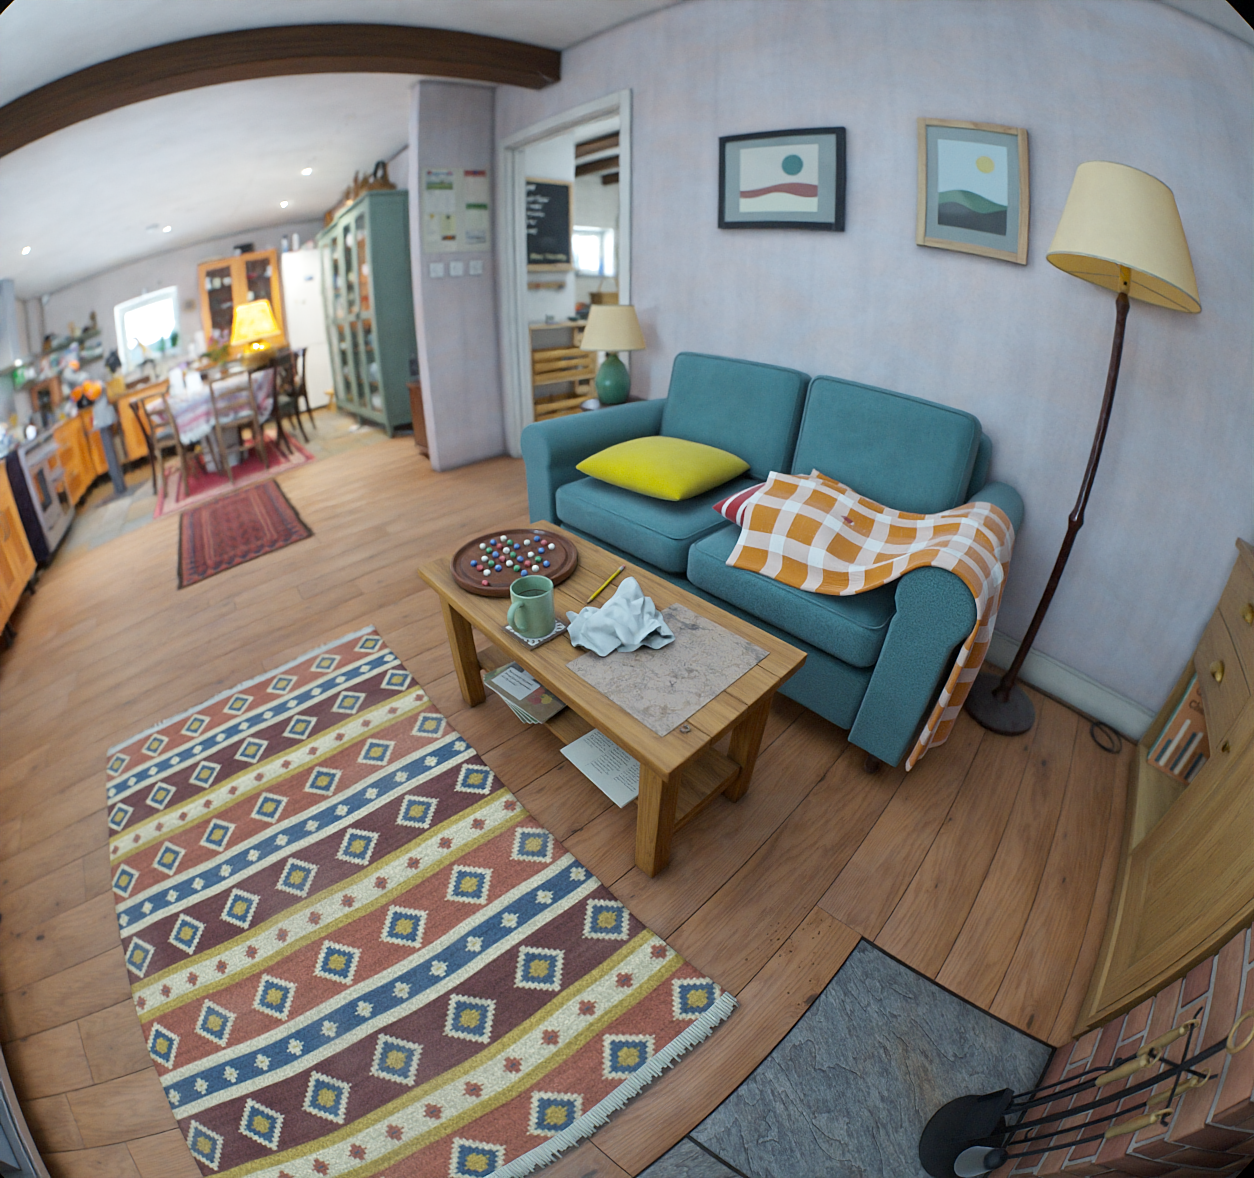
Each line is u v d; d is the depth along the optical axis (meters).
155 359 4.221
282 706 1.367
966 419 1.131
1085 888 0.788
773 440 1.554
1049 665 1.368
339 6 0.863
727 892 0.955
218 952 0.705
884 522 1.125
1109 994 0.469
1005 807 1.048
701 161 1.580
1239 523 0.723
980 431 1.146
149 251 3.281
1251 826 0.325
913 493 1.279
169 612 1.784
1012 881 0.867
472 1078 0.607
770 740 1.317
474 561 1.173
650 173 1.760
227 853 0.921
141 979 0.574
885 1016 0.677
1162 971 0.360
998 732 1.262
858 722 1.101
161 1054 0.449
